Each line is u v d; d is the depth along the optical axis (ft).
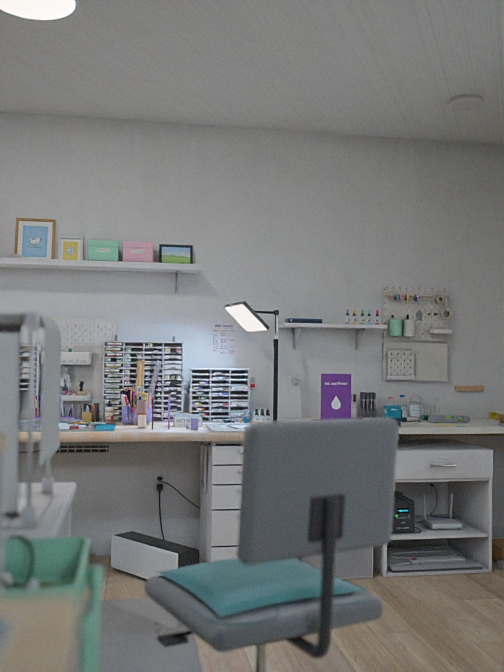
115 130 13.373
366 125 13.544
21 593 3.352
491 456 12.372
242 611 5.398
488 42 9.953
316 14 9.205
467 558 13.057
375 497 5.406
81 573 3.668
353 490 5.299
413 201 14.293
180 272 13.393
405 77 11.221
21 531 4.759
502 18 9.251
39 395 12.380
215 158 13.666
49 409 5.392
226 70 11.034
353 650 8.997
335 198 14.032
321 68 10.913
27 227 13.019
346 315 13.413
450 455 12.251
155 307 13.409
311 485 5.112
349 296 14.027
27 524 4.840
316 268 13.933
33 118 13.137
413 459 12.142
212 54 10.458
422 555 13.220
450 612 10.398
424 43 10.009
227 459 11.246
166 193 13.497
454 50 10.223
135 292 13.356
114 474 13.209
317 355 13.892
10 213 13.028
